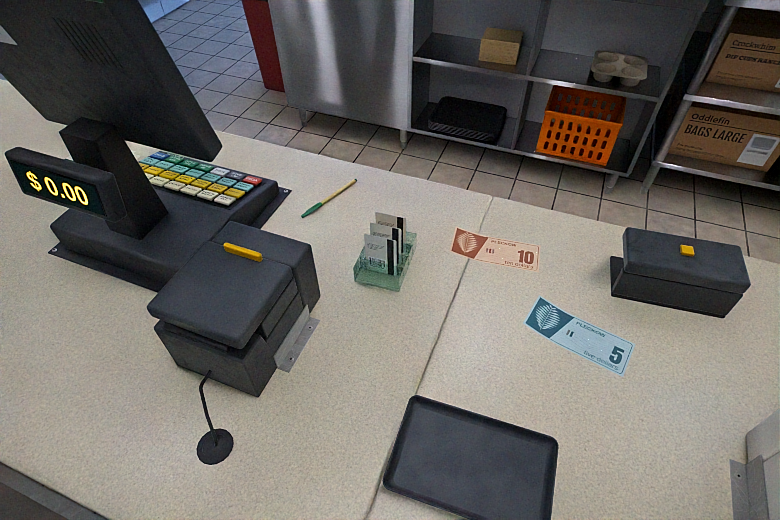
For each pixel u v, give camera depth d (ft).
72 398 2.259
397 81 7.559
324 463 2.040
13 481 4.880
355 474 2.008
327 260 2.819
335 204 3.150
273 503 1.938
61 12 1.795
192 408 2.216
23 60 2.201
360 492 1.960
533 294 2.625
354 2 6.935
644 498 1.927
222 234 2.381
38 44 2.040
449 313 2.552
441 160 8.377
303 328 2.494
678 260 2.403
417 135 8.902
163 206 2.762
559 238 2.908
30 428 2.165
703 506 1.904
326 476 2.004
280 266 2.189
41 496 4.779
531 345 2.410
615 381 2.271
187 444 2.104
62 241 2.849
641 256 2.425
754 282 2.656
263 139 8.899
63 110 2.486
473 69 6.970
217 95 10.004
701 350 2.375
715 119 6.736
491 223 3.005
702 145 7.044
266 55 9.506
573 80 6.623
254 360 2.099
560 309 2.544
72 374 2.344
